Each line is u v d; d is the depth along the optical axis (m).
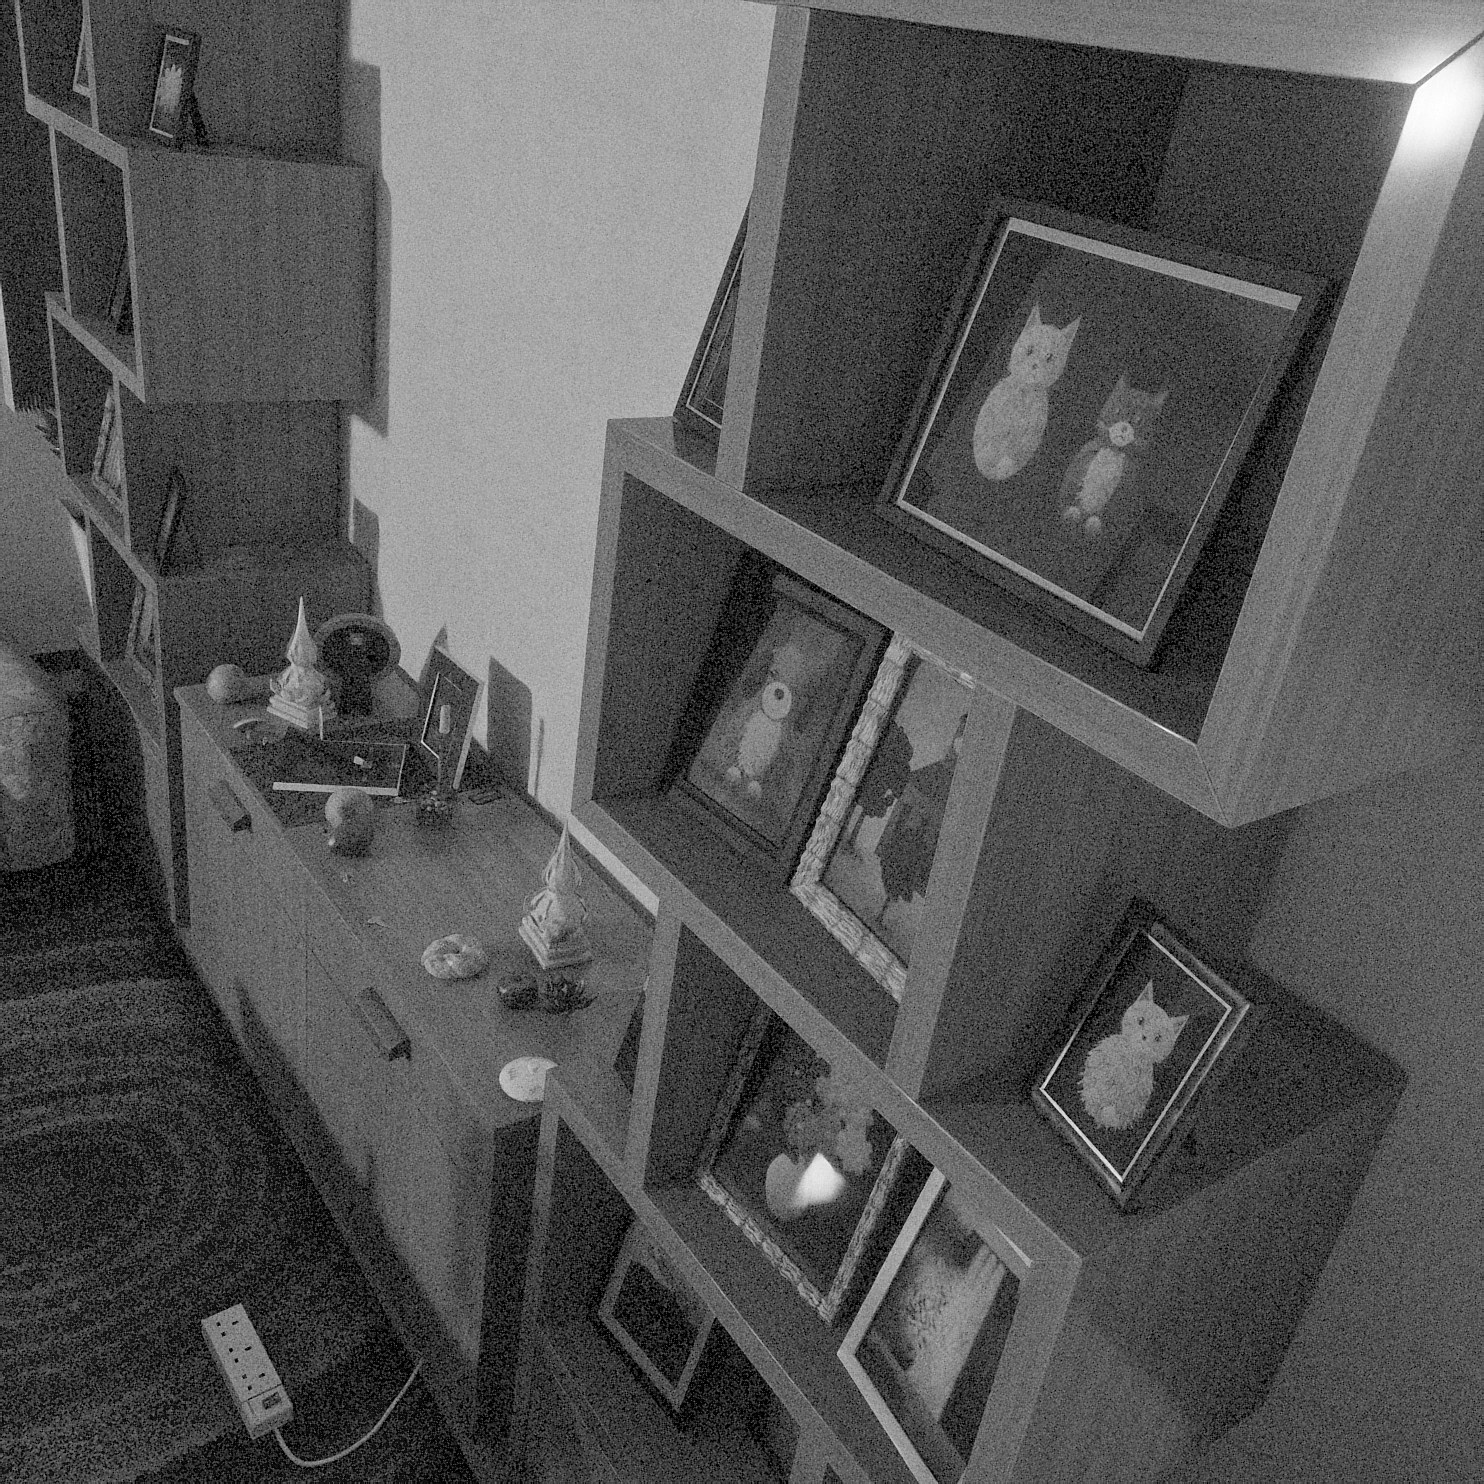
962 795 0.996
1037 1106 1.100
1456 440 0.766
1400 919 1.218
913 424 1.104
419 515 2.739
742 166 1.762
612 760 1.438
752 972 1.254
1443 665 0.886
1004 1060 1.152
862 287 1.126
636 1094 1.475
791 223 1.058
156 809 3.045
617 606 1.351
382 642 2.715
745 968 1.262
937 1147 1.085
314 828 2.338
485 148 2.280
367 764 2.513
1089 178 1.219
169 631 2.773
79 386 3.118
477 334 2.413
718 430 1.249
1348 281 1.160
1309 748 0.831
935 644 0.991
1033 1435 1.073
